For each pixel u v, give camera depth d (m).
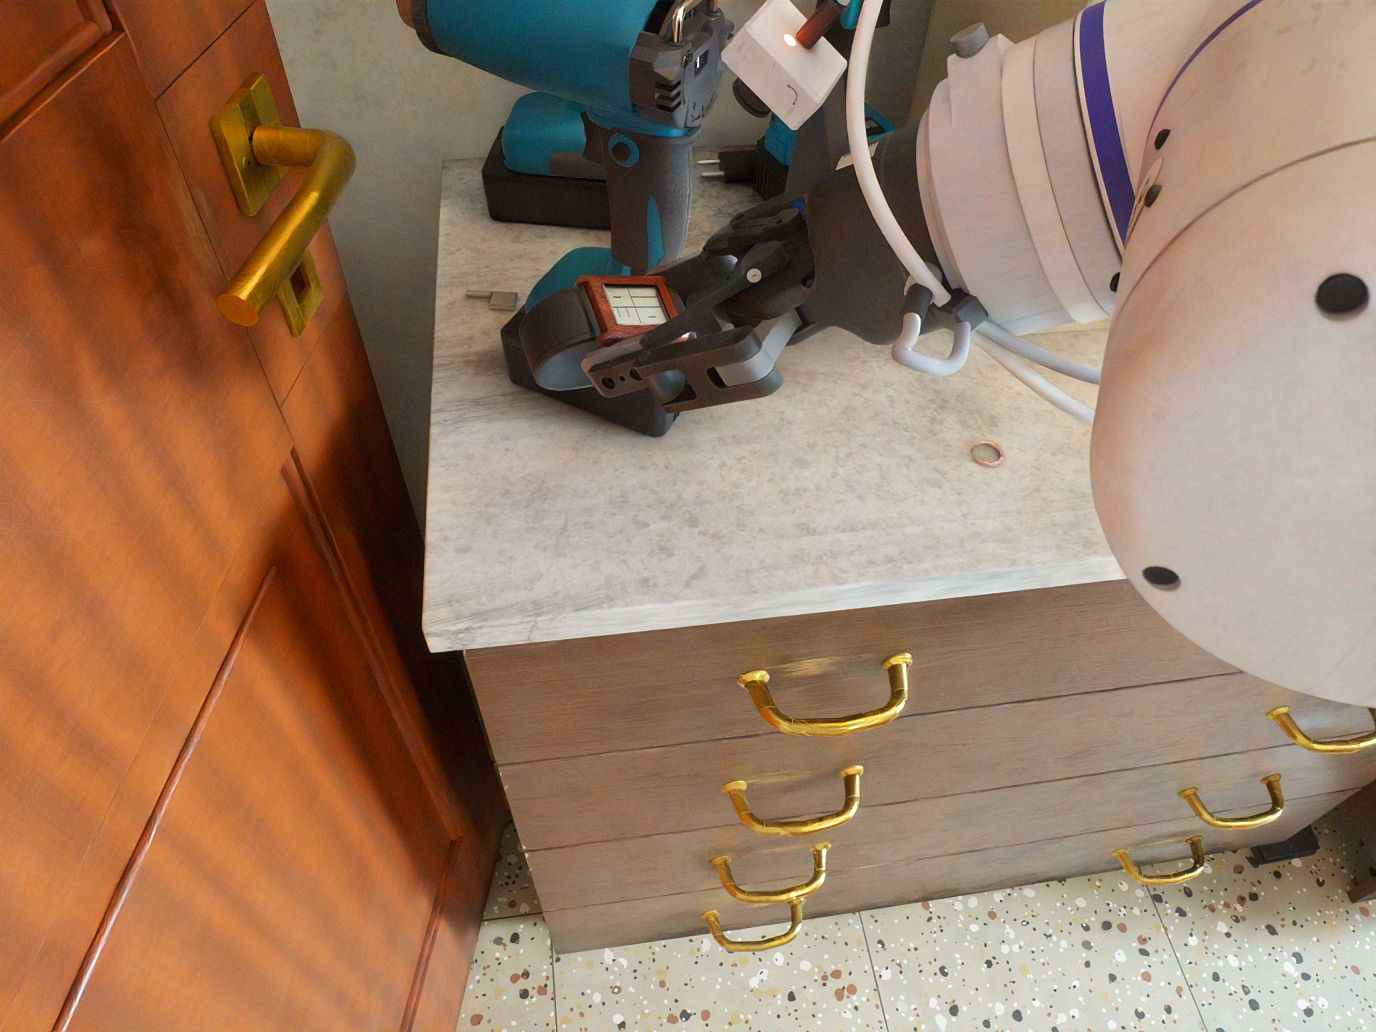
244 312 0.378
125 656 0.405
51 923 0.376
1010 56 0.290
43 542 0.347
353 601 0.667
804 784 0.755
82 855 0.387
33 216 0.322
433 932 0.973
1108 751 0.803
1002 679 0.657
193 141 0.410
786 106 0.315
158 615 0.427
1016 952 1.185
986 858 1.001
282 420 0.525
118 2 0.350
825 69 0.319
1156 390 0.140
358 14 0.686
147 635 0.420
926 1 0.740
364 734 0.719
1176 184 0.170
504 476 0.553
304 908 0.637
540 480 0.552
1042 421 0.598
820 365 0.624
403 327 0.917
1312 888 1.245
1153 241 0.163
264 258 0.385
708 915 0.999
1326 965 1.181
